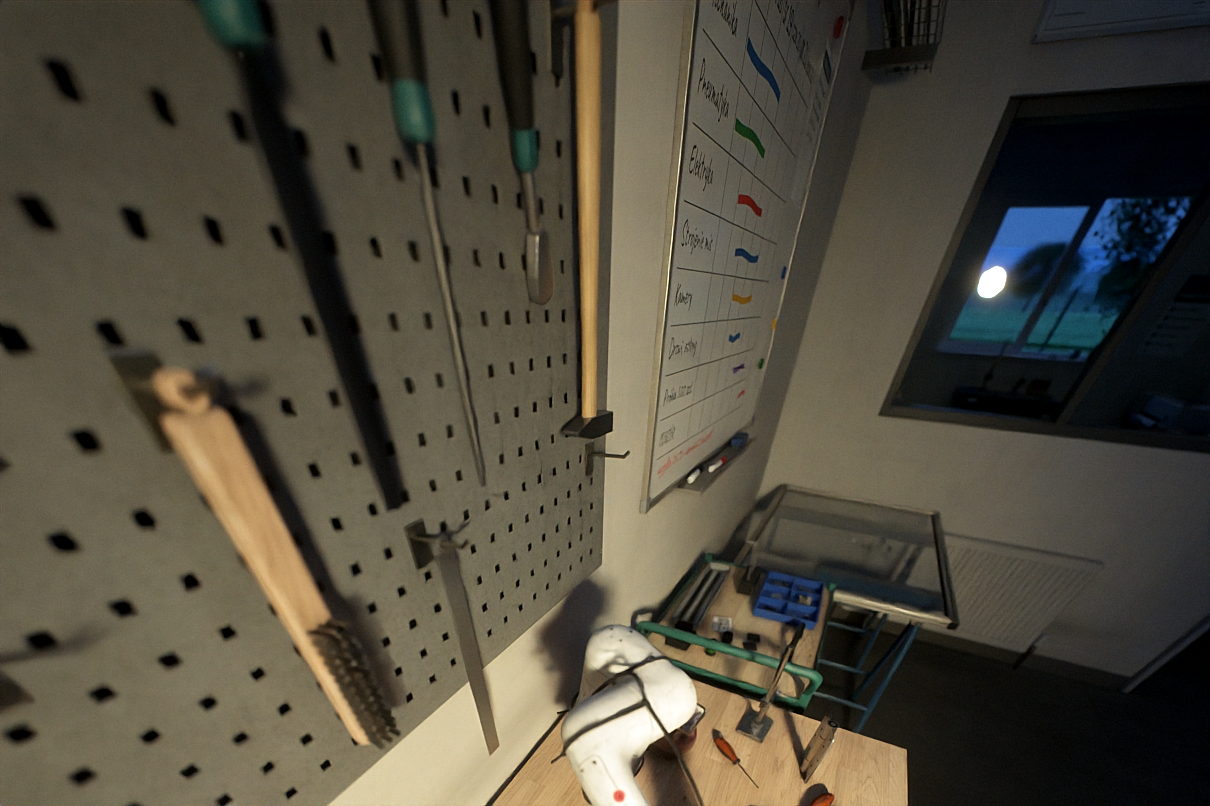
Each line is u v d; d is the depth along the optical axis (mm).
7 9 161
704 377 1065
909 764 2082
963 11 1478
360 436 291
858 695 2337
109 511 228
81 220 191
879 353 2089
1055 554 2223
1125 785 2034
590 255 432
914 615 1551
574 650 958
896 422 2221
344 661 325
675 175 652
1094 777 2063
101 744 258
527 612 640
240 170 228
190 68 203
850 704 2026
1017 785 2013
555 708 975
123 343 226
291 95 235
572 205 443
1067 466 2053
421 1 272
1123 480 2003
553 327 480
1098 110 1503
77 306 197
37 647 236
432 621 470
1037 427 2041
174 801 304
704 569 1563
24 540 207
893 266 1900
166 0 191
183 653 279
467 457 434
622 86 508
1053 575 2266
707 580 1551
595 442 646
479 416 430
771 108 872
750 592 1477
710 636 1304
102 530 228
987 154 1649
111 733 260
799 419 2389
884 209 1813
